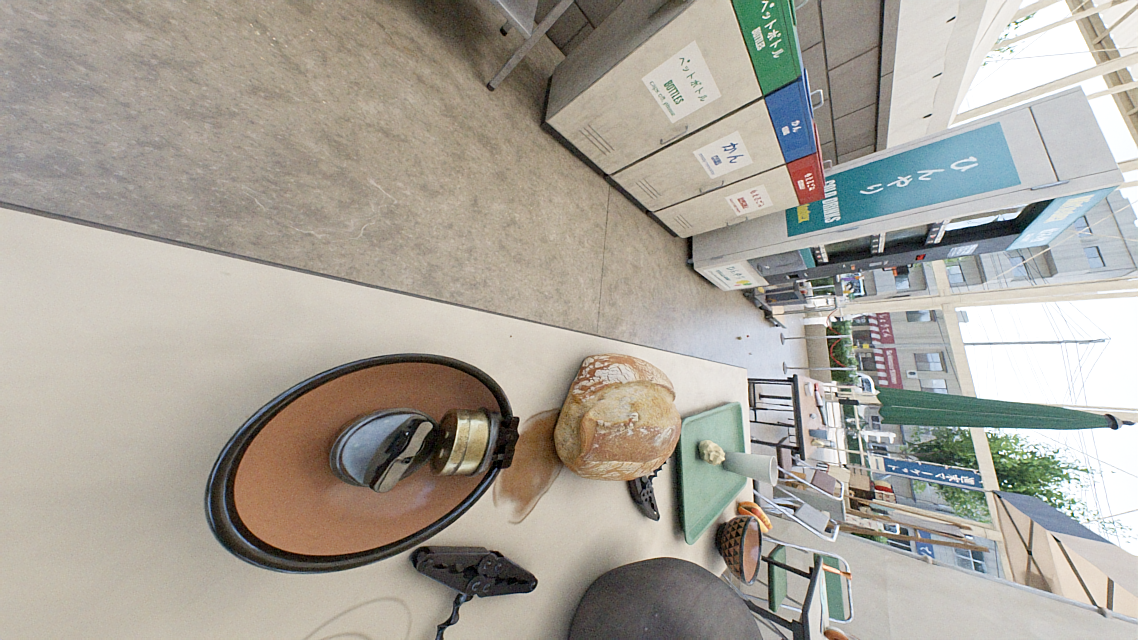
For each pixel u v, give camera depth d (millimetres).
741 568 543
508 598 272
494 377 287
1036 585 3242
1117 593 2720
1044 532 3289
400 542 165
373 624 200
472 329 275
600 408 305
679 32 962
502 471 282
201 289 162
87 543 132
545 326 341
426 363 188
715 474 647
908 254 1955
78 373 134
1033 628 1659
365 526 168
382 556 156
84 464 133
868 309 7699
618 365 342
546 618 300
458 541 246
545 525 311
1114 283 5487
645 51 1024
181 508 150
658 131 1347
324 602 184
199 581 152
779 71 1063
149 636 140
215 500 119
